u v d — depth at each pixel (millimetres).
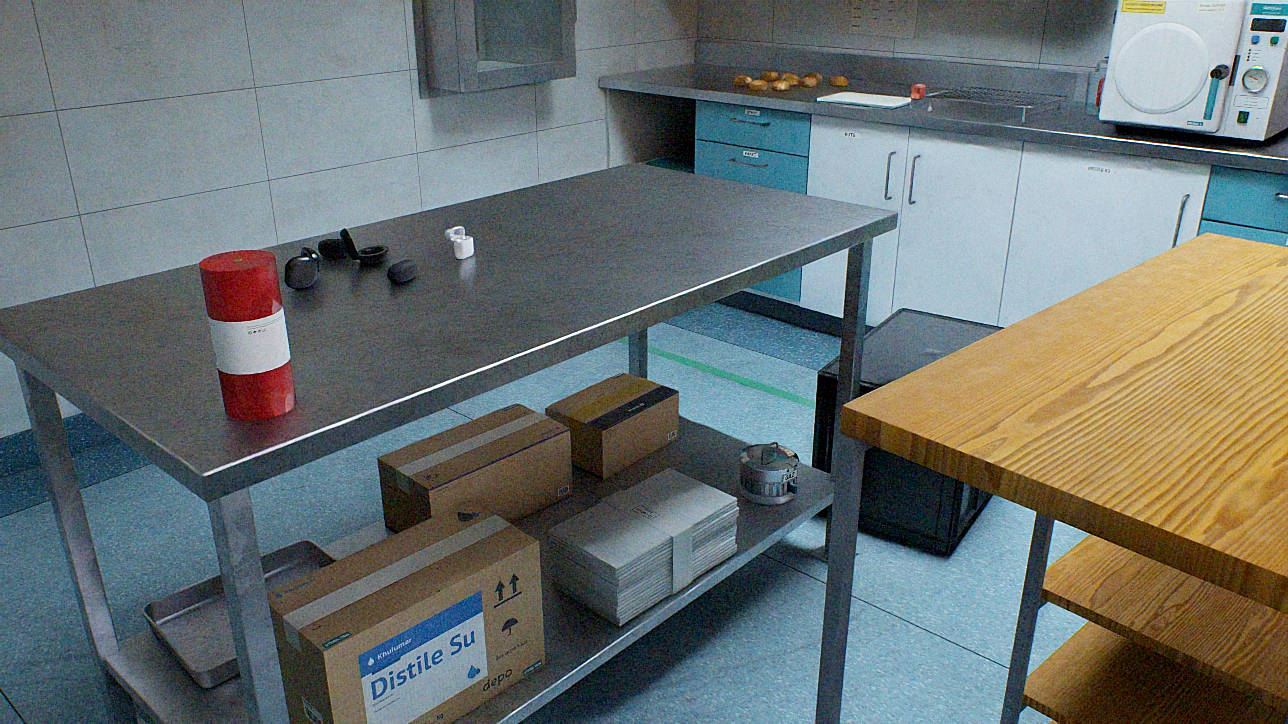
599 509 2132
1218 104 2873
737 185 2492
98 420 1376
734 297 4318
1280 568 841
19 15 2730
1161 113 2976
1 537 2704
